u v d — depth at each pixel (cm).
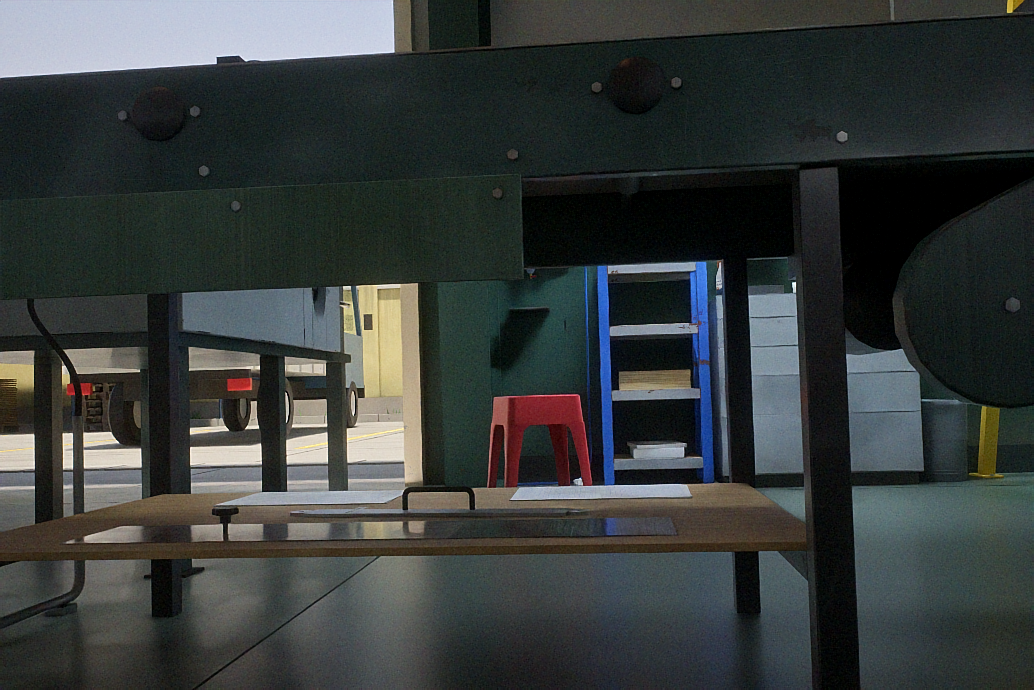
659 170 124.2
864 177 207.7
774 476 456.7
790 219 211.7
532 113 126.0
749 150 123.1
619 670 166.5
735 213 212.9
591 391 514.4
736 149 123.2
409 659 177.4
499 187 125.4
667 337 505.7
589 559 276.4
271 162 129.2
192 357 342.3
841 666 121.5
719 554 278.3
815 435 122.9
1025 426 492.3
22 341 271.5
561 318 517.5
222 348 298.9
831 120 122.2
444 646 185.8
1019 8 170.1
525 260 217.1
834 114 122.2
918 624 191.9
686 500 177.3
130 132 131.3
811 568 124.3
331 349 408.1
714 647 179.4
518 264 124.8
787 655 172.7
